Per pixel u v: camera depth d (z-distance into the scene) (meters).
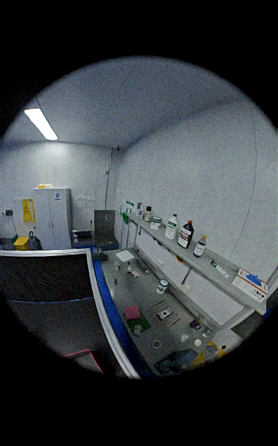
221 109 0.405
